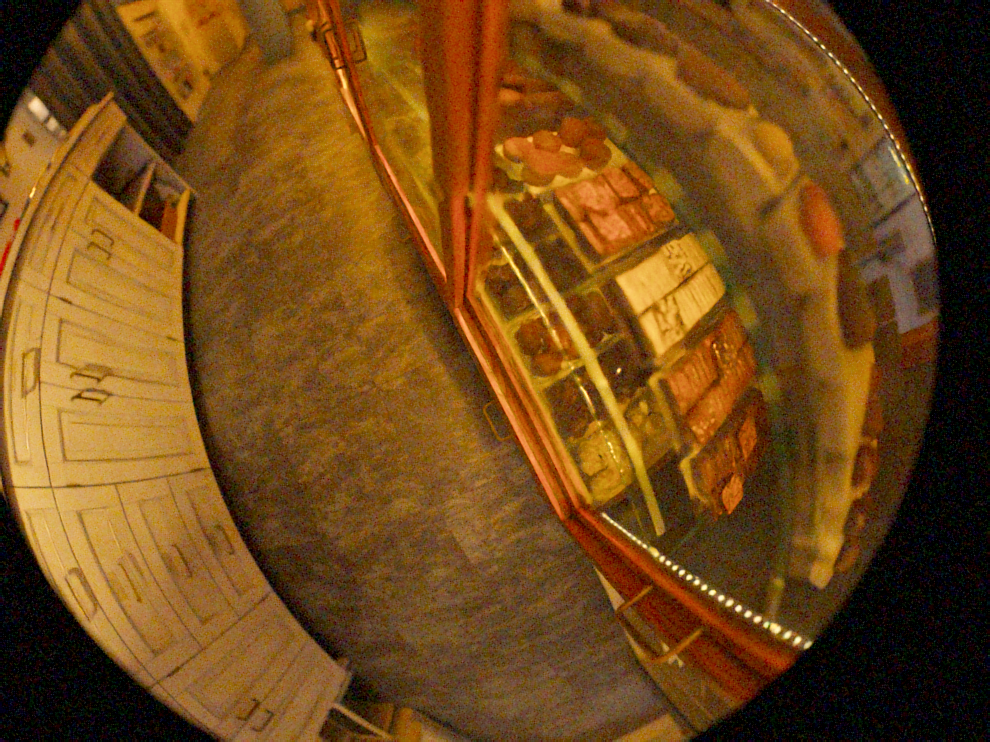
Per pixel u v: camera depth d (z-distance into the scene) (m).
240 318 0.854
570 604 0.548
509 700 0.340
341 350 0.820
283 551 0.612
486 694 0.370
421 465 0.723
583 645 0.459
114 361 0.375
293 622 0.430
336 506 0.680
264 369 0.802
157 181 0.781
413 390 0.786
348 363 0.809
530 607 0.557
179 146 1.206
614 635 0.457
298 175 1.041
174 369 0.647
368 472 0.715
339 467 0.718
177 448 0.514
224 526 0.511
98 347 0.320
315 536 0.642
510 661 0.458
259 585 0.455
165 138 1.013
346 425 0.755
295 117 1.199
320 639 0.476
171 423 0.536
